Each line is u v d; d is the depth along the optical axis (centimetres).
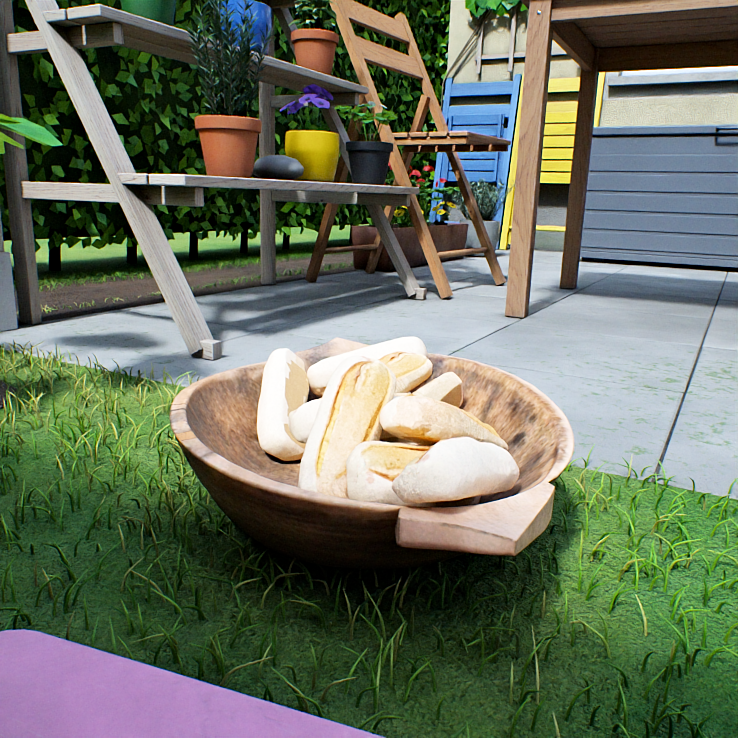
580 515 63.0
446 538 38.6
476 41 382.2
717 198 289.7
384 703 39.0
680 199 296.3
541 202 382.7
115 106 215.2
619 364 121.3
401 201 183.0
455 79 392.1
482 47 381.3
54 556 53.4
